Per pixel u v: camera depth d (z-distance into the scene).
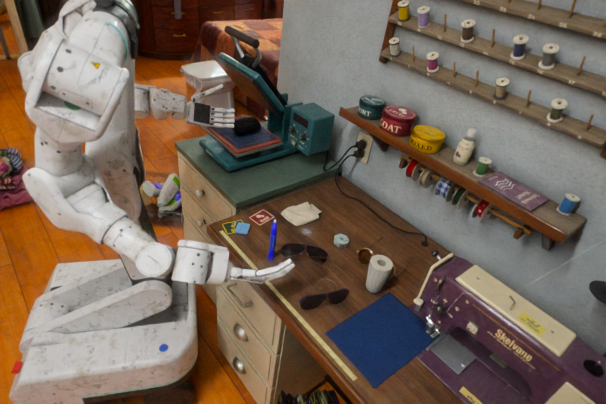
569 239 1.057
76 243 2.204
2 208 2.336
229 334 1.543
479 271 0.919
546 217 0.989
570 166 1.001
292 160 1.630
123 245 0.896
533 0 0.952
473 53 1.101
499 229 1.204
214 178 1.464
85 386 1.301
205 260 0.927
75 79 0.715
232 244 1.256
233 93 3.860
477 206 1.124
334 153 1.681
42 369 1.253
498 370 1.004
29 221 2.299
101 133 0.790
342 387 0.943
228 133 1.542
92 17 0.801
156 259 0.897
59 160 0.839
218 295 1.500
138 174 1.204
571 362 0.758
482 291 0.869
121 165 1.011
